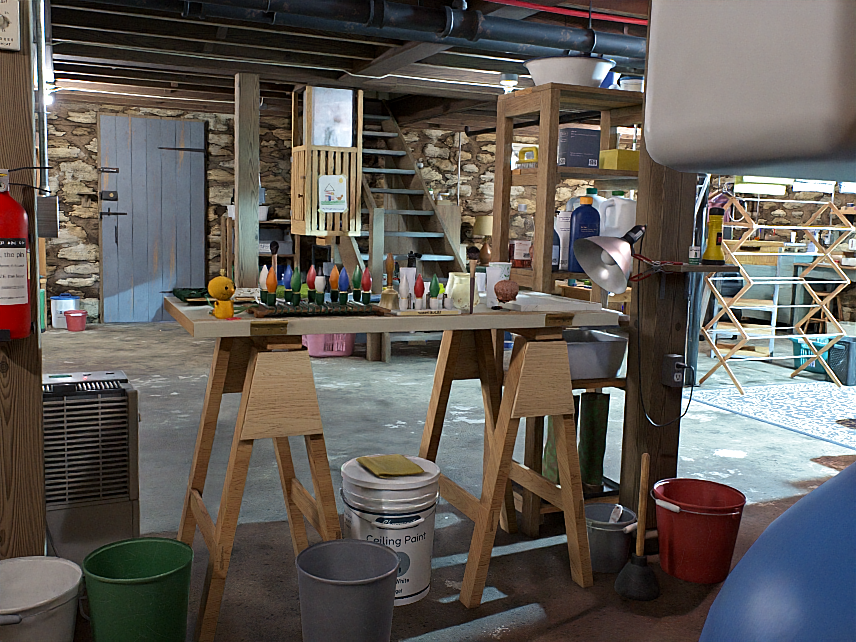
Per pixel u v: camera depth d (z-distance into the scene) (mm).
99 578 1844
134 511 2420
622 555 2632
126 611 1853
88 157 7709
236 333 1964
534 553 2773
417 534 2363
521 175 2987
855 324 8327
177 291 2363
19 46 1904
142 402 4758
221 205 8247
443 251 7423
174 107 7774
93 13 4405
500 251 3072
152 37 4923
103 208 7767
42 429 2047
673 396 2831
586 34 3388
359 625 1892
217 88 6711
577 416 2987
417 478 2363
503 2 3432
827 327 8284
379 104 8761
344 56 4995
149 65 5361
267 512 3077
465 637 2205
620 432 4404
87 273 7826
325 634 1897
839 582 213
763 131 216
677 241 2756
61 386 2303
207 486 3346
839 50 195
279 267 8468
